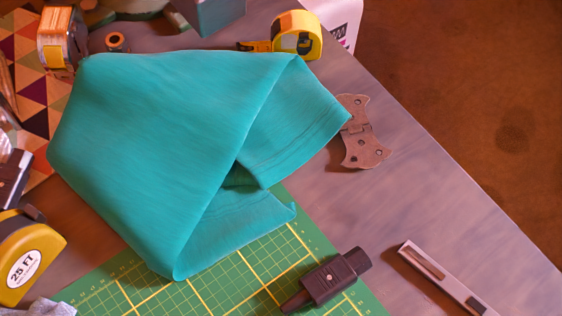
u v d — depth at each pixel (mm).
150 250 489
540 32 1781
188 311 491
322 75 599
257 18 630
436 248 522
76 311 483
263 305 494
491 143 1606
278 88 574
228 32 621
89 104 539
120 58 542
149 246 489
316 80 581
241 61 569
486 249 522
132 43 613
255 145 542
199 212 509
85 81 532
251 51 599
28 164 534
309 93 567
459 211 537
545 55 1743
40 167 545
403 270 512
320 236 522
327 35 622
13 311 481
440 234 527
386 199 541
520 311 498
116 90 533
